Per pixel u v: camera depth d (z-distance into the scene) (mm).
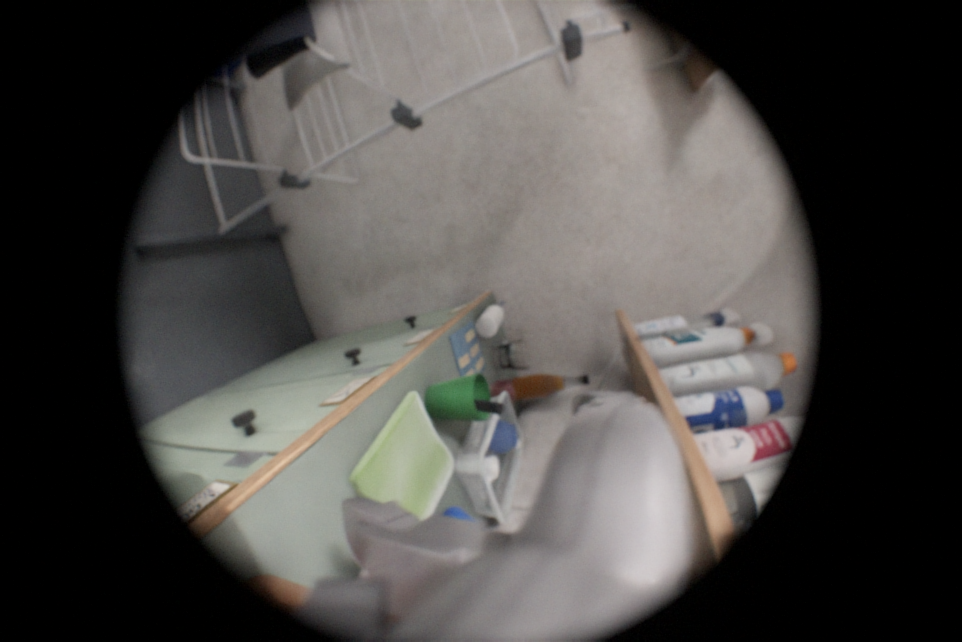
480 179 970
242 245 1118
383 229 1125
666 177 804
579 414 110
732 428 363
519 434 726
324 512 281
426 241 1083
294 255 1293
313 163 1143
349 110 1038
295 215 1234
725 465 319
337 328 1320
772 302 641
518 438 728
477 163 959
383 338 833
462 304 1003
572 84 775
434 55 904
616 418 96
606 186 862
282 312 1234
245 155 1182
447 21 860
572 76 728
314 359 843
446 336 611
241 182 1150
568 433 95
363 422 361
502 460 744
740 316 722
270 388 650
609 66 768
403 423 409
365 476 329
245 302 1091
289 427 391
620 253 898
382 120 1013
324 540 271
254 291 1134
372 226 1135
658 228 847
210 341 944
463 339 675
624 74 762
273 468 252
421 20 880
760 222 750
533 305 1024
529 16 790
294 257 1296
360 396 374
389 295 1191
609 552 52
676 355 589
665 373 527
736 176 743
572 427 99
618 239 889
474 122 928
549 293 997
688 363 533
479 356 742
